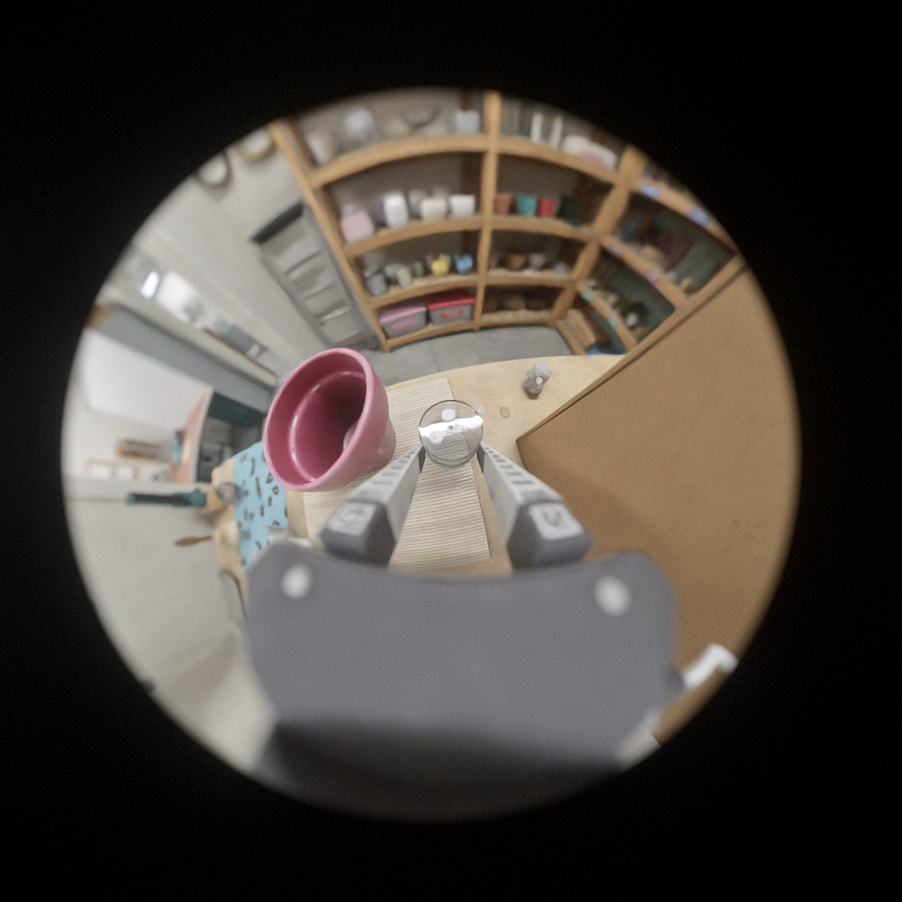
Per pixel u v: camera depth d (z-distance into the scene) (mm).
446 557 195
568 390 214
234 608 207
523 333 1213
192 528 223
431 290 816
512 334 1224
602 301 583
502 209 327
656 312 372
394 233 428
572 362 221
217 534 208
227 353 862
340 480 114
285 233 328
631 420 50
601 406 68
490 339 1239
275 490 257
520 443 200
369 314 901
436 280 769
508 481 69
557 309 958
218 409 1001
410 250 697
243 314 426
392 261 733
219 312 1693
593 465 84
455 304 965
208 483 1174
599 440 76
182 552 167
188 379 484
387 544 59
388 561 58
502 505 73
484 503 206
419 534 205
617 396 55
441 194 309
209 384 771
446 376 245
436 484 214
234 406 1099
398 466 98
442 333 1315
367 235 427
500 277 729
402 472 86
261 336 603
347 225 351
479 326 1187
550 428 128
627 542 56
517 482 72
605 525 75
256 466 279
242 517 264
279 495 253
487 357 1208
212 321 1738
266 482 264
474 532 196
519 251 628
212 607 180
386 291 808
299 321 869
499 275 722
